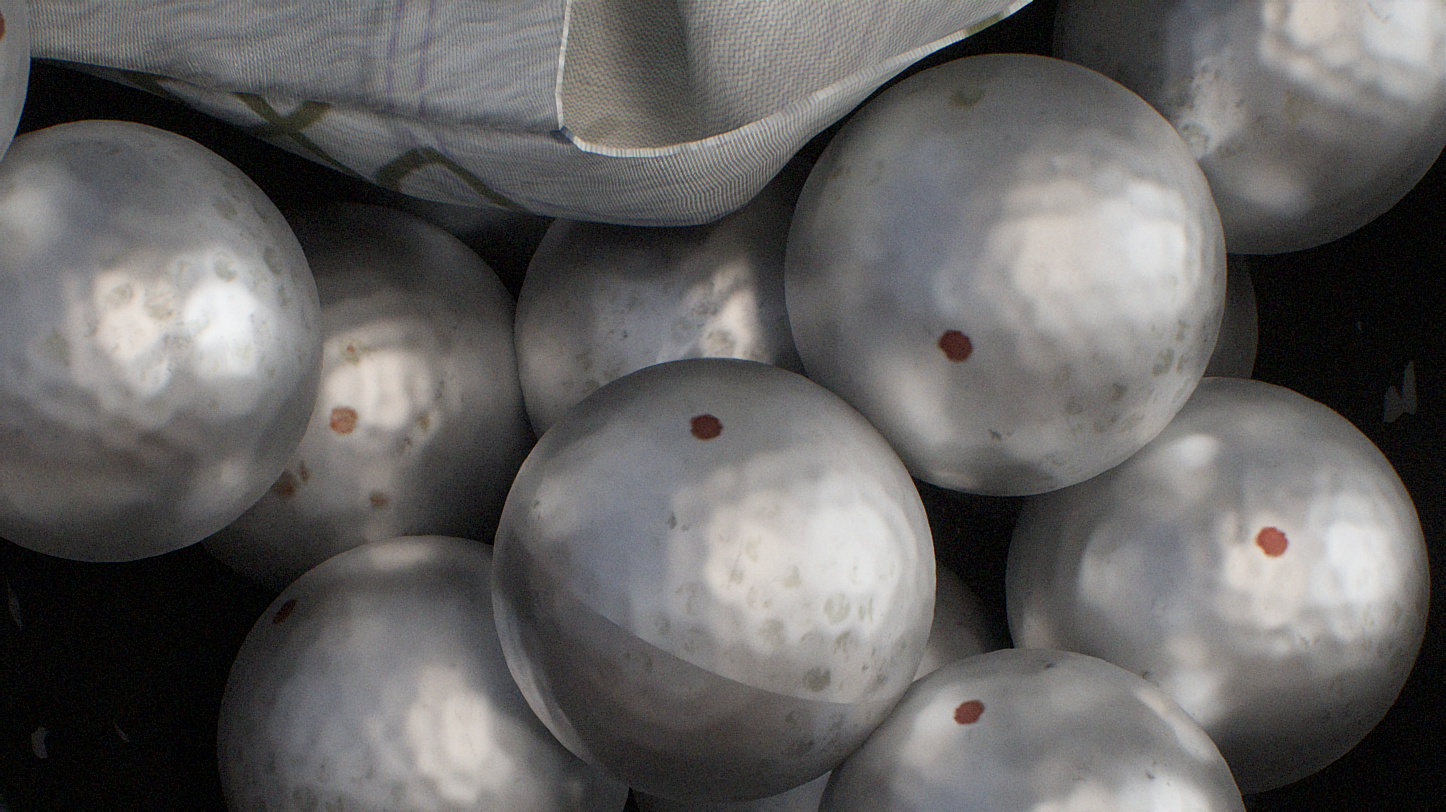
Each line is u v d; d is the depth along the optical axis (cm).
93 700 38.7
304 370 35.4
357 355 37.5
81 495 34.6
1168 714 34.8
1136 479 36.2
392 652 36.0
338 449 37.5
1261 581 35.6
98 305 33.9
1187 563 35.7
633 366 37.1
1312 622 35.7
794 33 35.9
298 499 37.8
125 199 34.3
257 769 36.6
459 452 38.0
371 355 37.5
